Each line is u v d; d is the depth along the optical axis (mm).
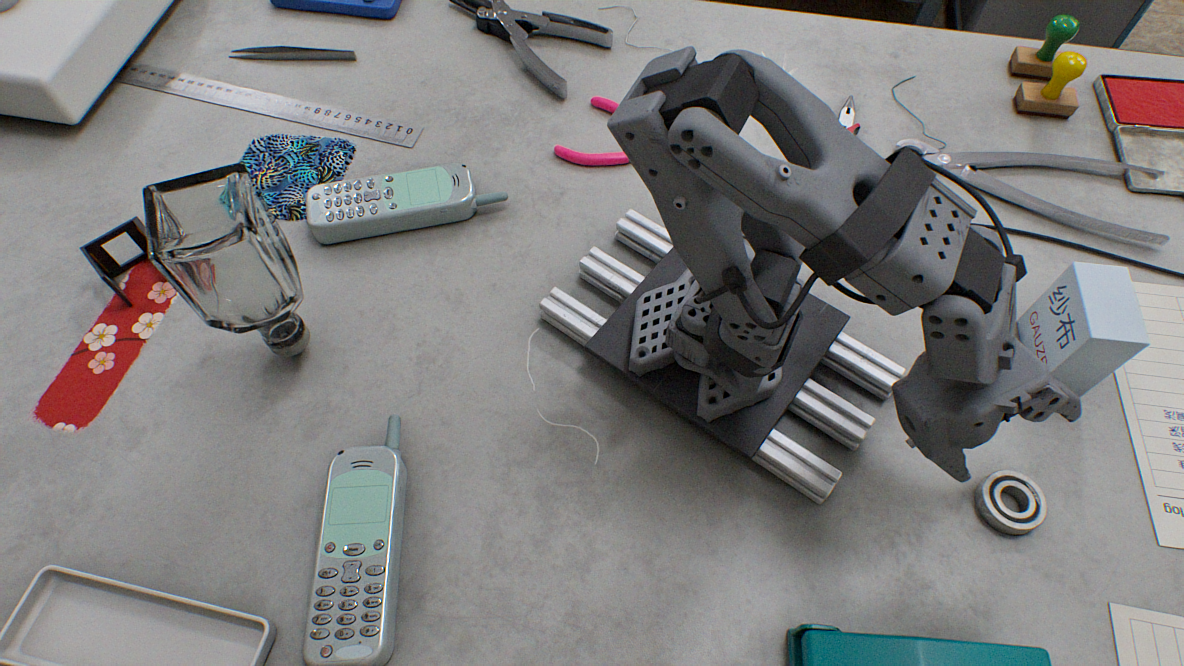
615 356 506
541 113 666
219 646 433
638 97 316
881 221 299
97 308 557
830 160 309
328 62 701
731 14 739
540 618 444
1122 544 468
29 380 526
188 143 646
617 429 507
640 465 494
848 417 493
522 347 541
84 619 440
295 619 443
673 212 337
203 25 728
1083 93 680
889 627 442
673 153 302
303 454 497
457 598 450
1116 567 460
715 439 503
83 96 643
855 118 663
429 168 600
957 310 306
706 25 730
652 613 445
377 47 712
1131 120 649
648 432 506
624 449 500
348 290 566
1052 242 591
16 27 635
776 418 482
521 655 433
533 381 526
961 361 326
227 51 708
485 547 466
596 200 613
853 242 300
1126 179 622
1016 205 611
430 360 535
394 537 448
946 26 1972
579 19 709
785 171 292
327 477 466
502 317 554
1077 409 408
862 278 315
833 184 304
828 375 529
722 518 475
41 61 613
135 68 693
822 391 499
